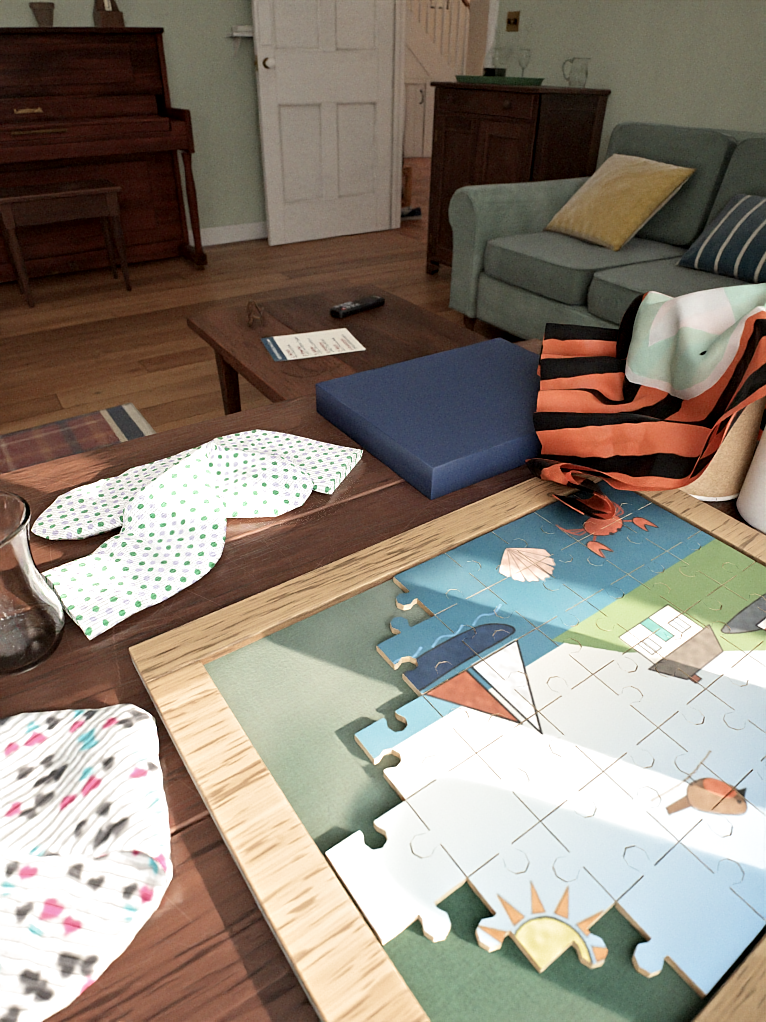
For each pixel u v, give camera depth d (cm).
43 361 250.9
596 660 33.6
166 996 21.7
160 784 27.2
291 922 22.8
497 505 44.8
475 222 243.2
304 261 377.4
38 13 285.4
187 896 24.5
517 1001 21.3
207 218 400.3
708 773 28.1
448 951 22.6
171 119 322.6
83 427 205.3
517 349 64.3
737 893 23.9
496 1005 21.2
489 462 48.7
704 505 45.2
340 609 37.0
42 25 289.1
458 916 23.6
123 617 36.2
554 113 268.8
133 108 315.8
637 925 23.1
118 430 203.9
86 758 27.9
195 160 379.4
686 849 25.3
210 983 22.1
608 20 267.4
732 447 45.6
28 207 283.2
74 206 293.3
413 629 35.2
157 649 33.5
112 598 36.4
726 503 47.4
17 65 288.4
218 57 358.0
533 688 32.0
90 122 292.7
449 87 297.4
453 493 47.9
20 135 280.2
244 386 233.2
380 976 21.4
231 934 23.4
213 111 371.1
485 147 293.0
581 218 242.4
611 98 278.7
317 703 31.6
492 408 53.3
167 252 369.2
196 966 22.5
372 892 23.9
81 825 25.2
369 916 23.2
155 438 54.0
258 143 394.2
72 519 42.9
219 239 409.4
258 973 22.4
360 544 42.8
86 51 300.4
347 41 370.5
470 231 246.7
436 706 31.1
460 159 310.2
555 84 300.3
